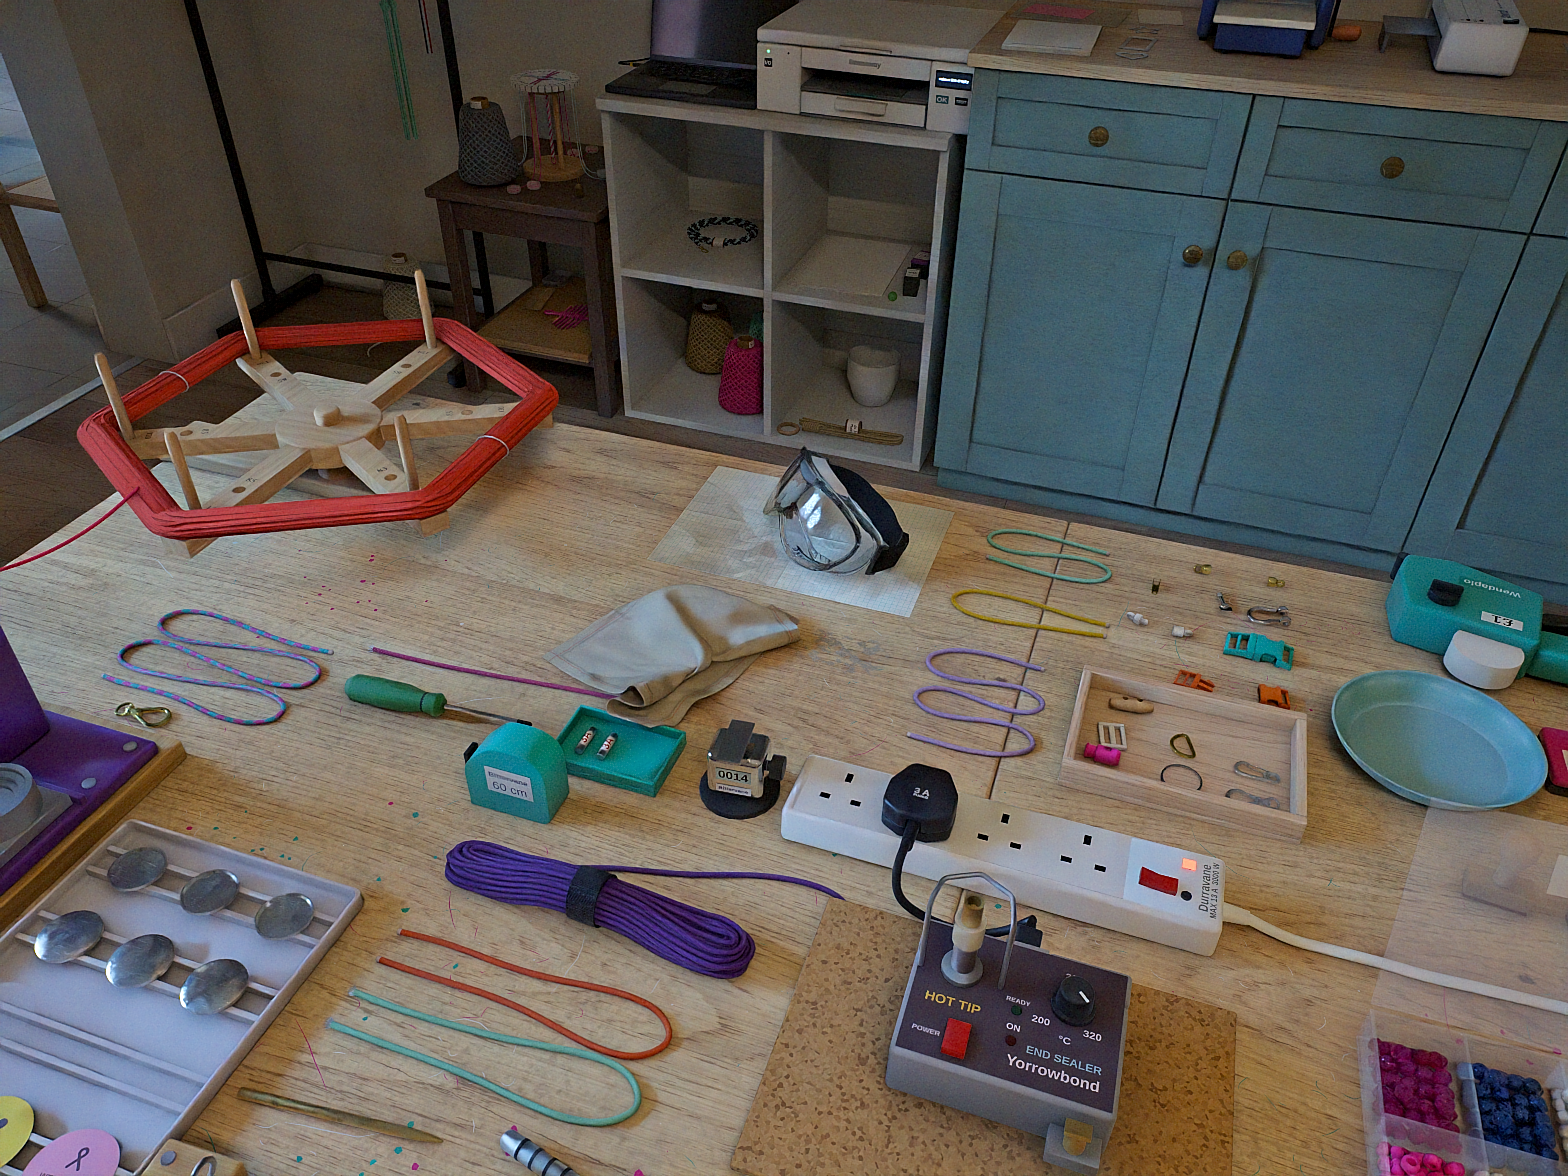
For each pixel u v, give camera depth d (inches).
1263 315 84.24
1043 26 84.96
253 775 34.91
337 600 41.54
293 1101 26.77
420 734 36.34
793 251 103.26
